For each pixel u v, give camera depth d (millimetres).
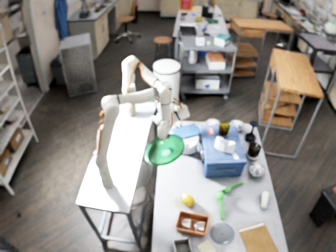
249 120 3582
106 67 4353
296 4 6684
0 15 4409
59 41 3837
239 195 1600
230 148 1635
